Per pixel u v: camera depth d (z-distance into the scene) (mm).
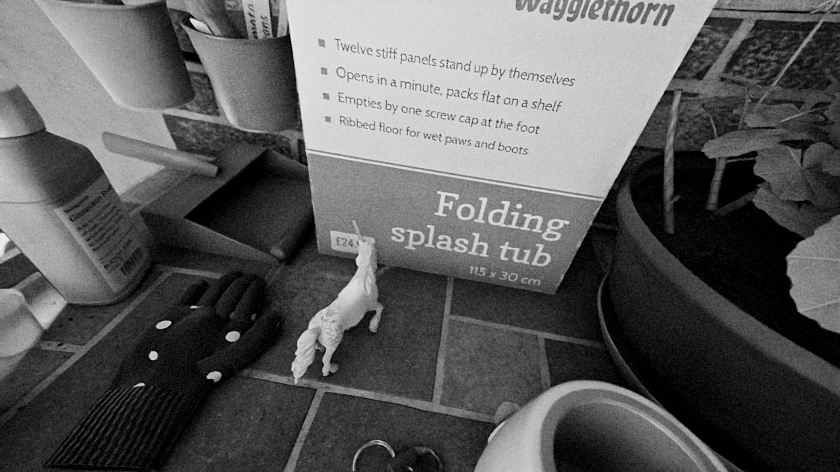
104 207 367
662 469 224
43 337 365
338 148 387
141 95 437
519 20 293
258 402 333
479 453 321
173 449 301
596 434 248
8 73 831
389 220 439
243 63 382
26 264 429
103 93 825
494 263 460
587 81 314
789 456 272
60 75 814
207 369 331
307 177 619
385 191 413
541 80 318
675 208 400
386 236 456
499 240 435
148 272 436
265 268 460
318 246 484
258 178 610
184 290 399
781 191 305
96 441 287
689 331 282
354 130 371
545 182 379
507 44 305
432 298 451
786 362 224
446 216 424
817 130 355
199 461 296
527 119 340
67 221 332
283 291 434
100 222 362
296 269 464
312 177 415
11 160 302
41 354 353
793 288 232
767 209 291
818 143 321
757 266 333
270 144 607
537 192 387
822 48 440
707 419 314
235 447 305
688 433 213
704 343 274
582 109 329
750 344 234
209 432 312
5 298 394
